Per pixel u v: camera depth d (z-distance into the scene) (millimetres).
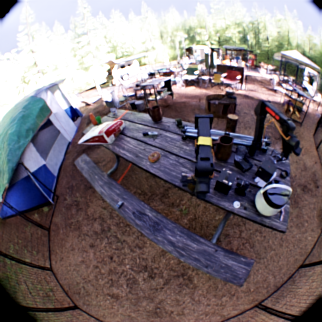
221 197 673
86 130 1612
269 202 445
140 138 1218
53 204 1566
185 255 695
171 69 4831
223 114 2579
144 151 1069
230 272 530
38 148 1766
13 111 1313
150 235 839
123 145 1179
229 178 631
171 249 743
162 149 1067
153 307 586
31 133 1436
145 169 927
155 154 988
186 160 927
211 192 710
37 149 1711
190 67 4770
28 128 1400
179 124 1246
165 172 876
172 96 3841
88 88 10804
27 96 1721
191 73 4920
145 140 1180
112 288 739
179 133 1181
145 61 19253
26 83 7794
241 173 761
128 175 1879
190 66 4736
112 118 1714
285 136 470
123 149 1135
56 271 748
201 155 458
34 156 1576
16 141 1101
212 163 451
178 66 5334
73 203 1589
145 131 1296
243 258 577
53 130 2433
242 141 897
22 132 1250
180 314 501
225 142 839
